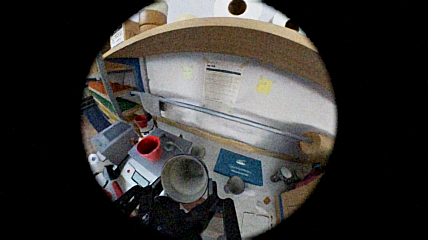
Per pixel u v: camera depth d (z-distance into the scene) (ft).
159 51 0.995
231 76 1.225
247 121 1.042
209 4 0.680
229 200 0.219
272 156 1.682
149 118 2.359
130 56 1.085
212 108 1.669
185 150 1.311
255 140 1.746
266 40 0.335
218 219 0.725
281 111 1.217
